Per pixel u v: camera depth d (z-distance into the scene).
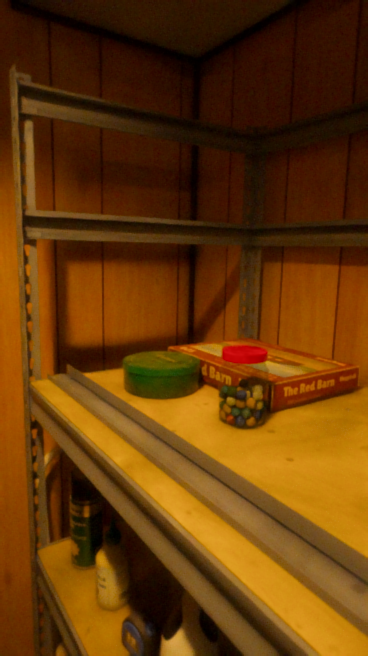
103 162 1.263
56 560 0.937
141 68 1.284
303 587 0.363
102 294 1.325
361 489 0.516
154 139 1.341
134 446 0.608
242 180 1.254
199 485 0.508
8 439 1.232
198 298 1.476
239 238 1.154
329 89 0.995
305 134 1.006
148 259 1.391
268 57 1.138
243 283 1.194
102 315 1.335
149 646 0.688
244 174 1.140
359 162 0.947
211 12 1.105
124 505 0.546
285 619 0.331
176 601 0.834
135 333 1.406
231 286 1.330
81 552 0.905
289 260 1.132
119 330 1.372
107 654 0.722
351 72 0.946
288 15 1.074
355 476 0.546
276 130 1.060
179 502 0.482
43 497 0.967
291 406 0.781
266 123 1.161
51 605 0.872
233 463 0.573
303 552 0.397
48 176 1.185
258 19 1.133
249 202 1.163
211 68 1.330
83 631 0.764
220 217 1.348
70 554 0.956
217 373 0.860
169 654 0.522
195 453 0.561
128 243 1.345
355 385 0.870
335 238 0.961
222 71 1.289
